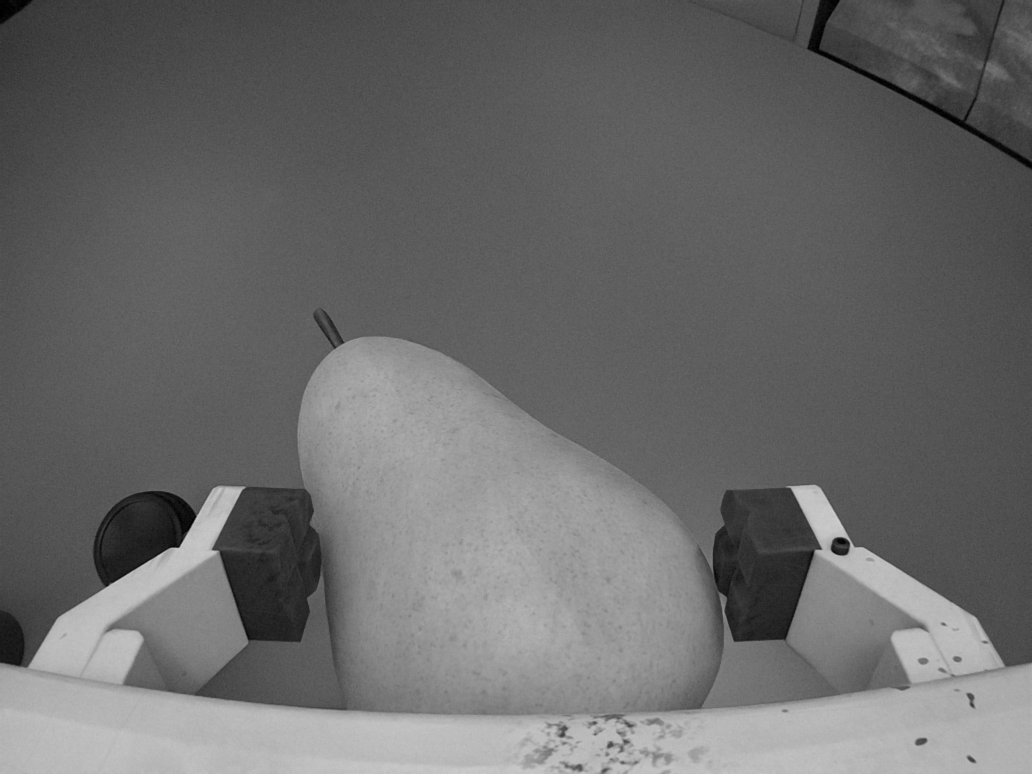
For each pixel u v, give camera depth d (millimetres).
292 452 467
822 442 446
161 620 82
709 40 628
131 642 72
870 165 549
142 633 79
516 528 97
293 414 479
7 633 398
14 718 52
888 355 470
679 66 611
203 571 87
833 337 479
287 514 98
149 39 710
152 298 533
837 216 526
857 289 495
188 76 663
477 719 59
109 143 629
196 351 508
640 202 540
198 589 87
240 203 570
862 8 719
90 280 549
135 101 655
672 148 564
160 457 471
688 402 465
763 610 95
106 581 323
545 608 89
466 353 491
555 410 468
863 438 445
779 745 54
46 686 57
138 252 557
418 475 107
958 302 486
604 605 91
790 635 96
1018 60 679
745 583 98
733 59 614
